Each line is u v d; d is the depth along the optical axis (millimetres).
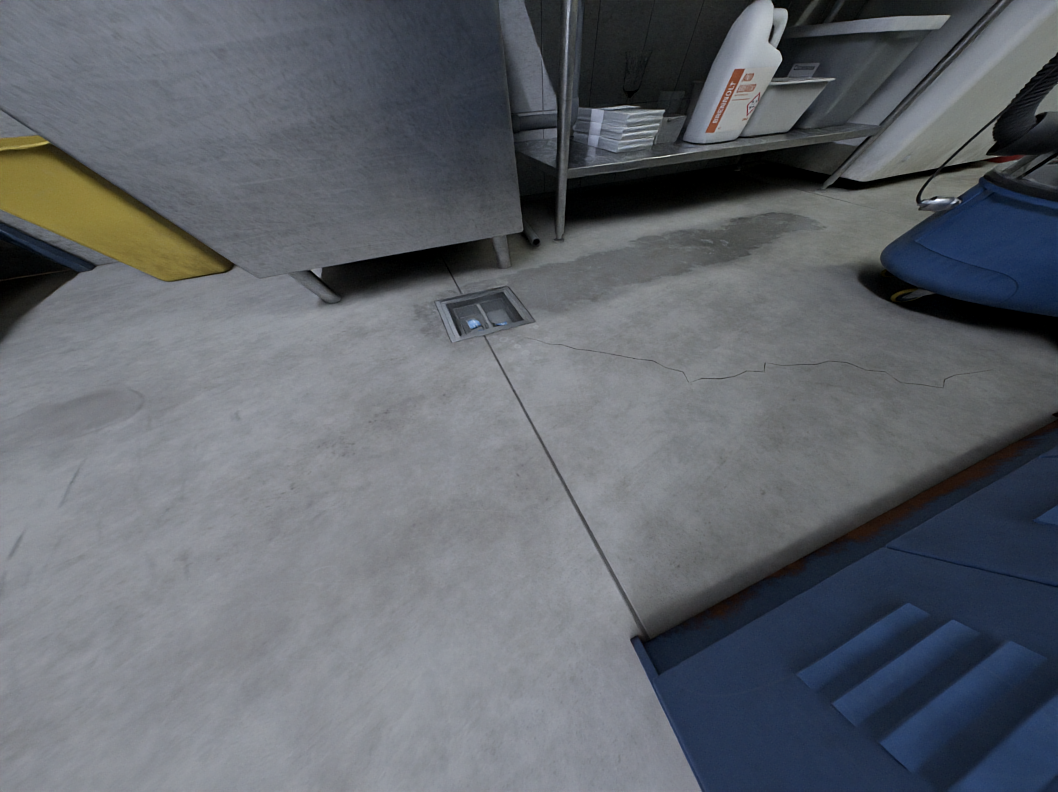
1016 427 386
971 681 127
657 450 380
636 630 261
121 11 244
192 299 681
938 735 115
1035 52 709
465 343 541
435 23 307
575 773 210
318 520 335
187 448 406
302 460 388
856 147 962
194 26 261
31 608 287
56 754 224
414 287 685
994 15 639
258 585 294
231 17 263
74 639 270
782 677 161
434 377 484
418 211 489
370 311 623
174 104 298
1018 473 269
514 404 440
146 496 361
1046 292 417
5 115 554
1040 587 159
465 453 387
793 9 827
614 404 433
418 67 333
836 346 502
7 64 248
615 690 237
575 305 613
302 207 424
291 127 343
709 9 763
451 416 428
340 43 298
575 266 729
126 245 636
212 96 301
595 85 834
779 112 757
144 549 320
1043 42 689
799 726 136
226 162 352
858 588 204
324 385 480
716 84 659
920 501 316
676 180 1207
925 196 984
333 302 647
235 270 777
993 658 132
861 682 142
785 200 1002
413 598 283
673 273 690
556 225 775
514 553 306
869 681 141
